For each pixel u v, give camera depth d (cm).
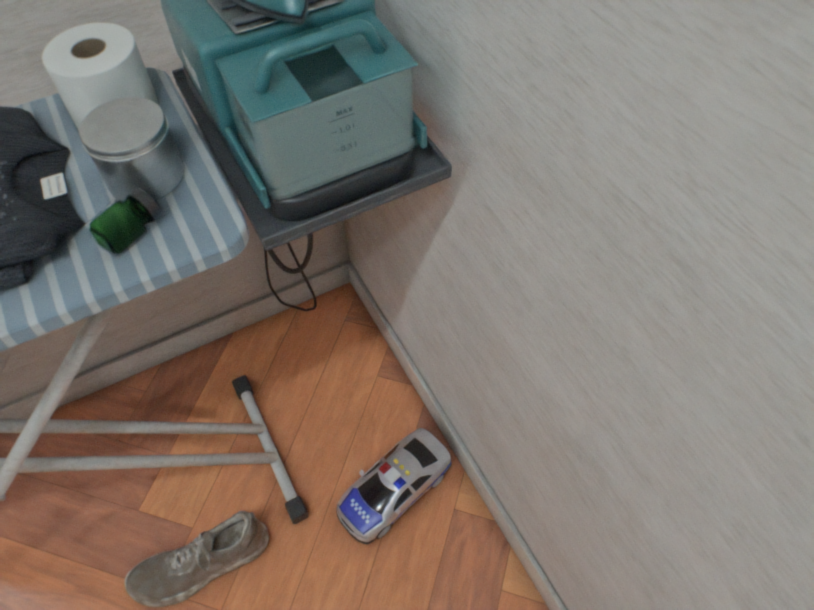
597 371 81.6
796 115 43.7
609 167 63.4
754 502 64.1
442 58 85.3
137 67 86.1
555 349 89.6
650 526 85.4
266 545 145.3
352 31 72.8
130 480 156.5
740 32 45.0
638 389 74.7
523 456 118.5
